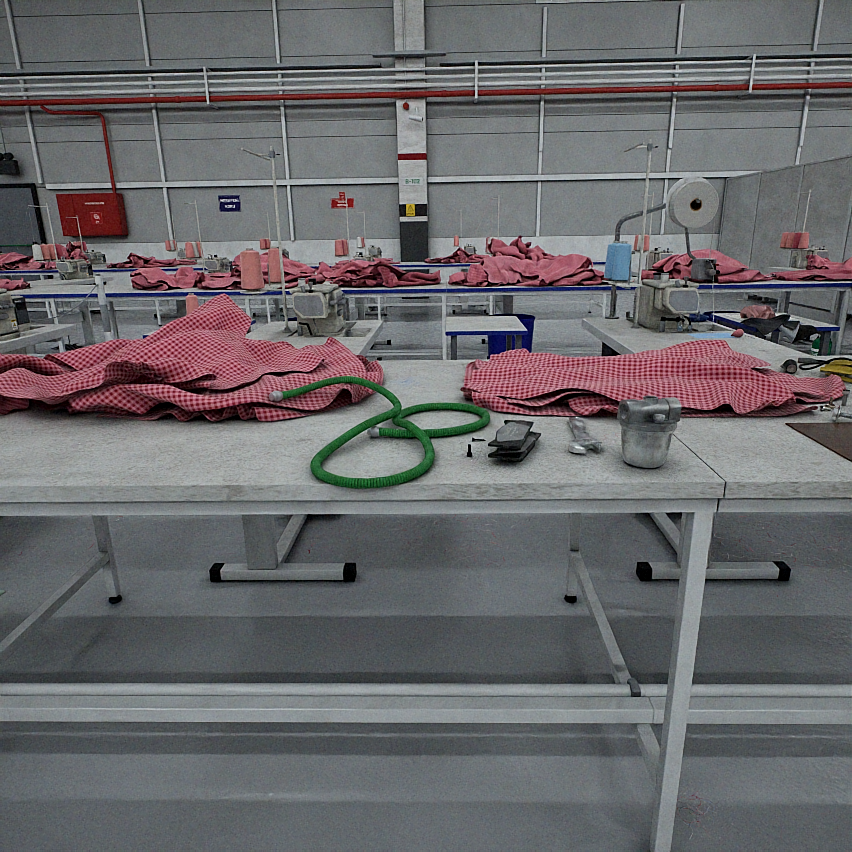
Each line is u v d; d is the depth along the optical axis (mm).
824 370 1580
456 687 1366
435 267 8285
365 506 986
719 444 1107
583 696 1354
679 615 1046
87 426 1273
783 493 949
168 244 9824
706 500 971
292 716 1313
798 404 1339
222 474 1005
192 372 1348
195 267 8504
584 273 4779
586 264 5055
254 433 1211
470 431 1193
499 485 955
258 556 2196
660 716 1293
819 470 982
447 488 958
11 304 2825
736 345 2257
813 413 1282
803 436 1142
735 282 4771
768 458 1037
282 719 1316
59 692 1382
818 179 8423
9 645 1588
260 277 2480
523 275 4978
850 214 7748
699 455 1055
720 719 1292
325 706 1314
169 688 1379
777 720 1290
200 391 1392
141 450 1125
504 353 1799
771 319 3101
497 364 1605
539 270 4934
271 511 992
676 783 1137
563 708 1297
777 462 1018
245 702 1328
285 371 1629
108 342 1649
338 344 1789
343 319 2867
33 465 1059
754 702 1305
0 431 1249
